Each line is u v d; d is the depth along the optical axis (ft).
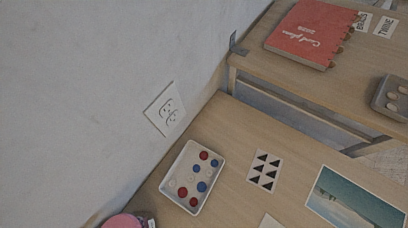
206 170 1.149
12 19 0.306
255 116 1.333
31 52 0.350
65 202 0.647
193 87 1.076
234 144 1.240
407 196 0.998
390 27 1.218
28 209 0.529
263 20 1.385
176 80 0.867
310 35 1.181
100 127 0.604
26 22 0.323
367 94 0.983
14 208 0.489
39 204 0.553
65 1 0.354
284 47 1.150
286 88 1.090
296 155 1.165
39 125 0.433
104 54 0.482
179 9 0.636
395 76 0.977
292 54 1.120
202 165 1.176
